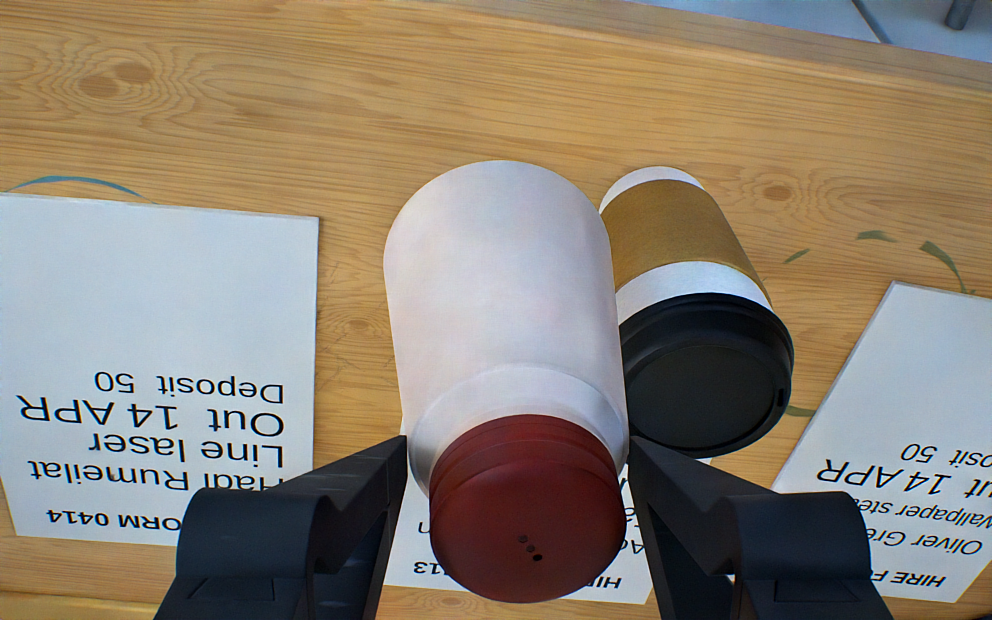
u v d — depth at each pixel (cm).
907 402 50.2
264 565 15.5
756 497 16.3
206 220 41.7
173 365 46.5
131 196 41.1
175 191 41.1
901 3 51.5
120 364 46.3
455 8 37.1
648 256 35.8
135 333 45.2
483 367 21.7
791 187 42.3
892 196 42.8
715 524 16.9
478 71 38.4
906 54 41.4
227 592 15.1
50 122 38.8
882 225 43.7
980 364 48.8
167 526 53.5
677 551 20.6
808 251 44.4
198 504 15.9
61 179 40.3
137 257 42.6
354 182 41.2
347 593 19.7
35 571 56.0
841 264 45.0
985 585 61.1
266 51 37.5
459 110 39.4
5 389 47.0
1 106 38.2
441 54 37.9
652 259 35.5
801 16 47.7
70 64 37.3
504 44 37.8
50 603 57.0
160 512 52.8
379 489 20.4
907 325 47.0
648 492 21.4
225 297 44.2
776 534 15.7
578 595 58.9
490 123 39.8
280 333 45.6
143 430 49.0
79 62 37.3
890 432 51.5
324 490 18.7
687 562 20.4
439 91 38.9
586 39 37.8
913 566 58.9
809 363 48.7
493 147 40.5
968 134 41.0
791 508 16.0
